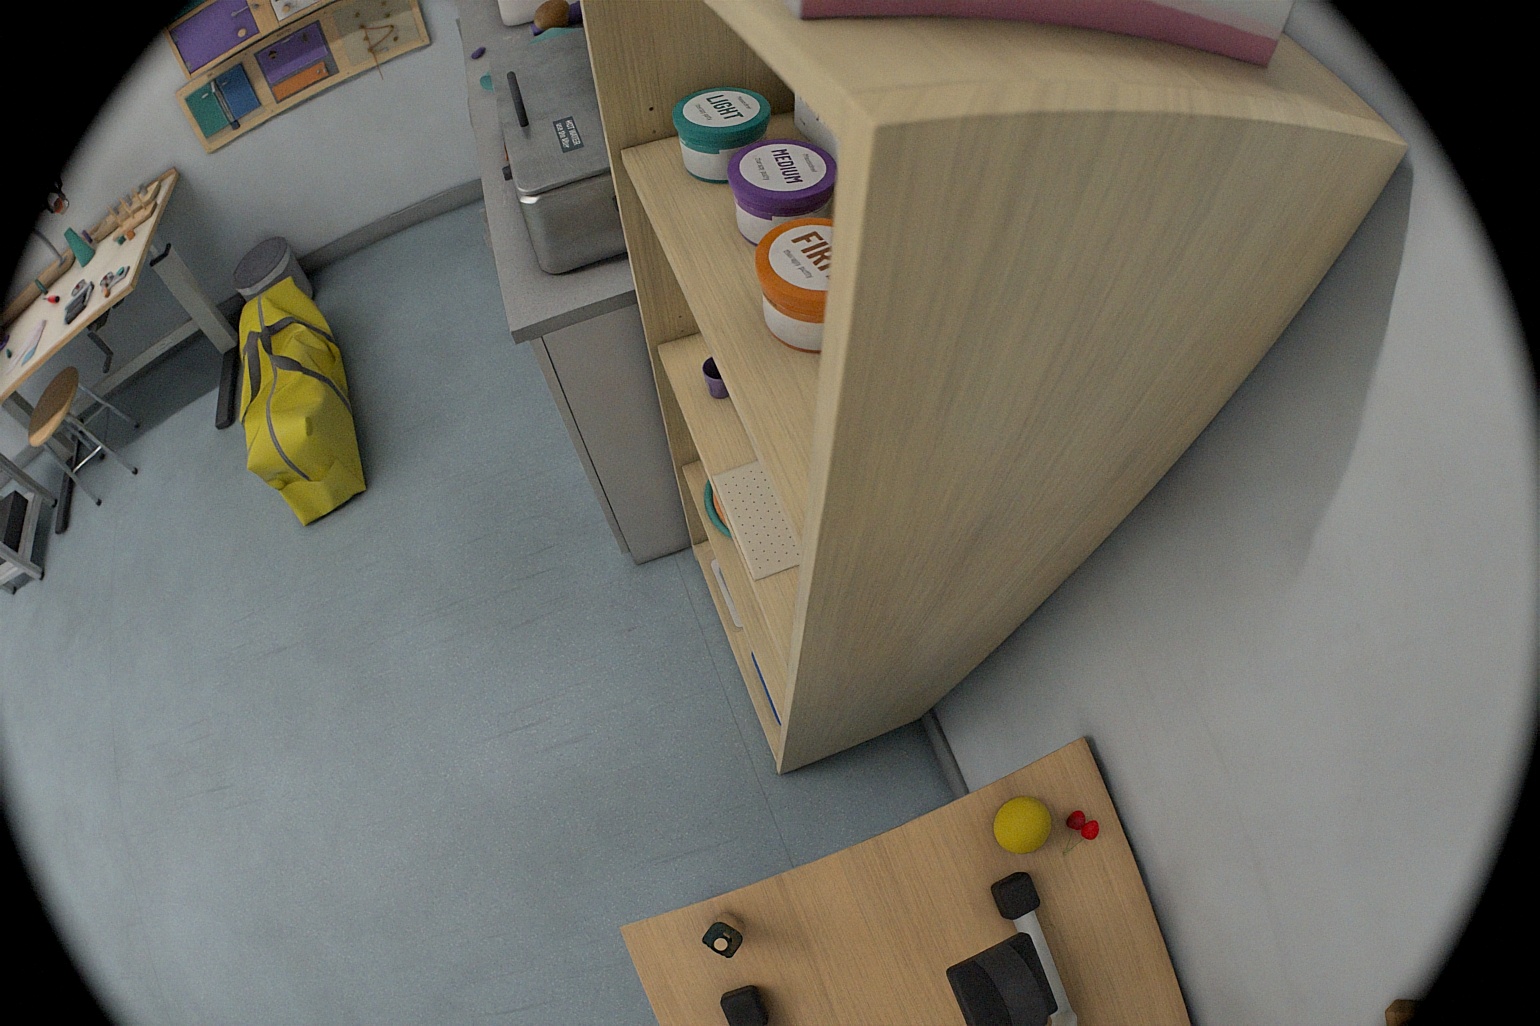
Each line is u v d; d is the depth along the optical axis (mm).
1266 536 456
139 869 1357
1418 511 297
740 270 592
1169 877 712
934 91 159
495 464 1847
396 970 1331
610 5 506
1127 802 786
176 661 1621
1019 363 286
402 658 1638
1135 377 342
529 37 1312
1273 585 461
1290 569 437
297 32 1336
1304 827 460
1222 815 588
